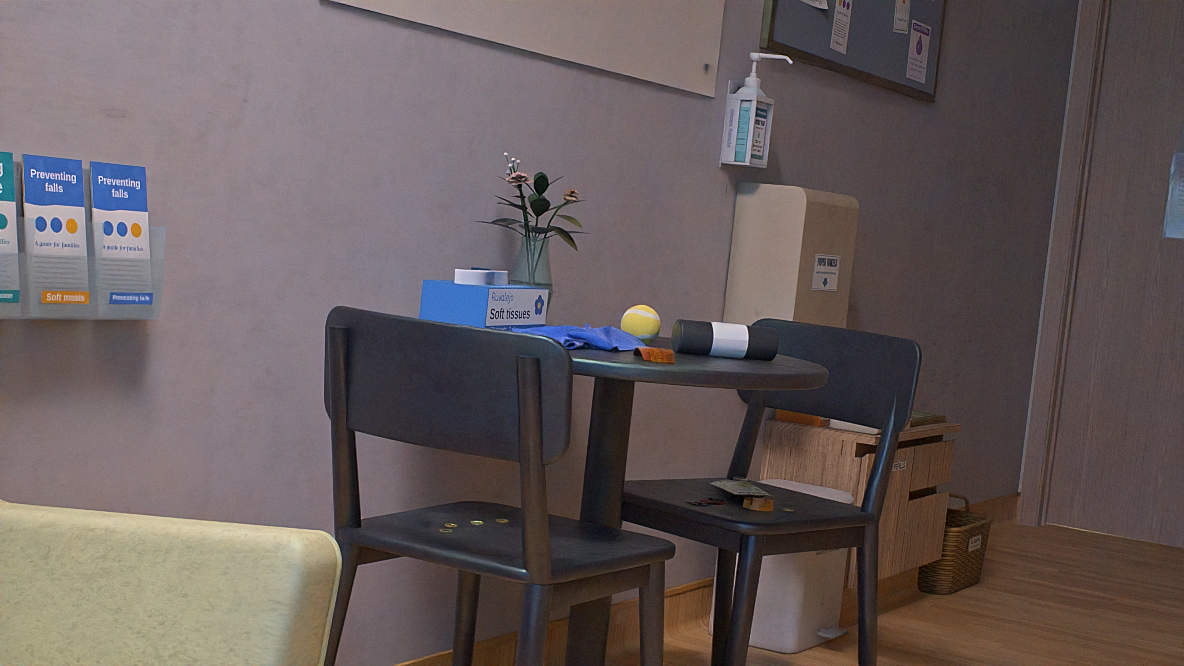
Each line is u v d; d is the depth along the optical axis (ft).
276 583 4.996
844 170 14.910
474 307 8.987
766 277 13.032
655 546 8.781
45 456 7.629
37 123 7.358
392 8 9.282
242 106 8.419
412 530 8.582
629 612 12.517
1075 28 20.282
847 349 11.148
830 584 13.371
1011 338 19.662
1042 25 19.184
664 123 12.066
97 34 7.580
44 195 7.386
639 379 8.271
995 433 19.596
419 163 9.700
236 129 8.404
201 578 5.119
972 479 19.082
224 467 8.635
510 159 10.477
